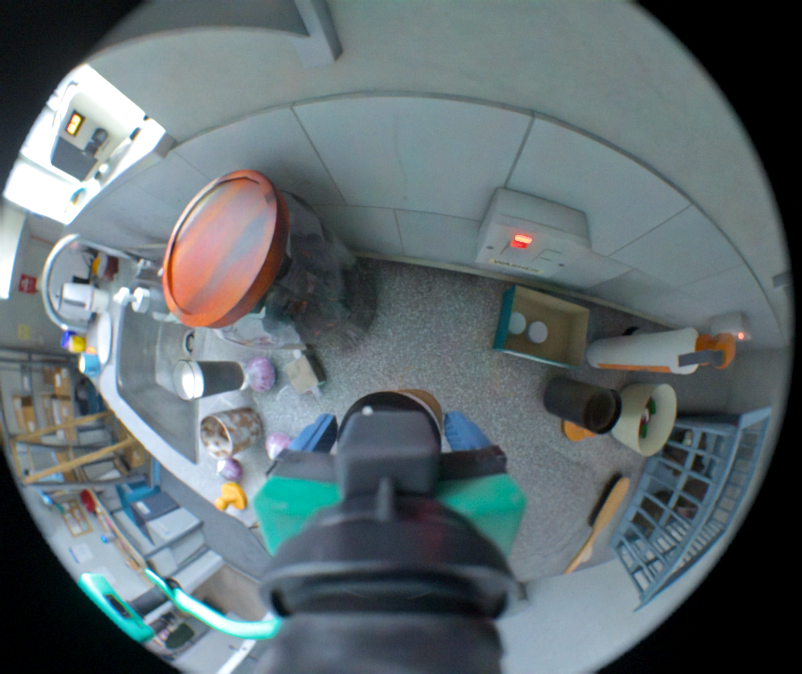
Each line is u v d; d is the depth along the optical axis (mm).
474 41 60
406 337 377
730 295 98
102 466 1284
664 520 138
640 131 61
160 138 116
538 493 316
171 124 111
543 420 332
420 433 63
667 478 243
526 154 124
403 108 113
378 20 55
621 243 169
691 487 177
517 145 119
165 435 430
